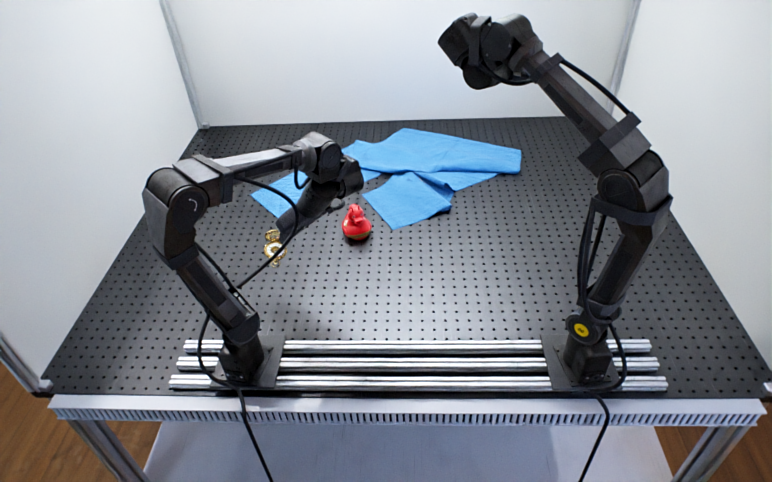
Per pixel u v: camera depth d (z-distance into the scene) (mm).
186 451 1453
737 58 1058
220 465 1416
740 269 1059
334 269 1247
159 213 718
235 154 1690
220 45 1660
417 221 1370
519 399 957
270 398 986
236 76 1727
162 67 1579
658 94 1408
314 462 1411
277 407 970
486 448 1417
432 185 1488
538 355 1026
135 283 1245
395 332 1090
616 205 708
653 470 1344
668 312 1091
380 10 1571
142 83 1460
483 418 959
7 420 1821
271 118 1824
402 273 1225
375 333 1091
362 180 984
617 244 766
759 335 1001
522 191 1451
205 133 1814
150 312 1169
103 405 991
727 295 1105
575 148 1611
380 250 1291
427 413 947
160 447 1465
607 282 810
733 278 1083
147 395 1003
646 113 1484
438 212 1397
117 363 1063
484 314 1115
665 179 711
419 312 1129
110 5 1305
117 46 1336
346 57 1671
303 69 1703
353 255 1282
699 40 1199
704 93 1183
